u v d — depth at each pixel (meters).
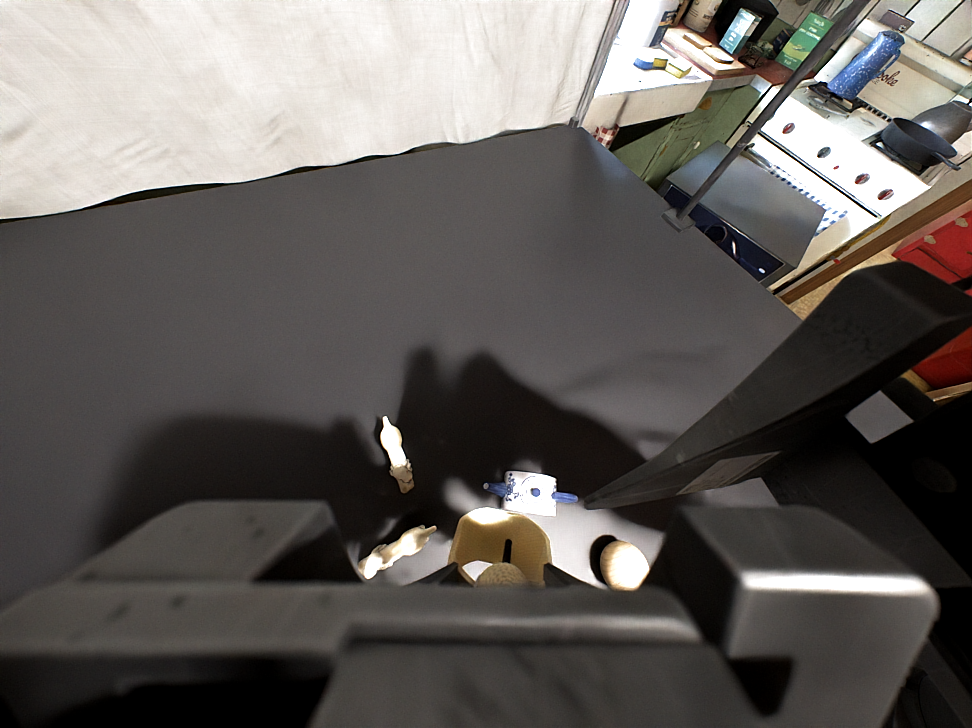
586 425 0.411
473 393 0.398
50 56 0.317
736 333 0.557
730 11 1.516
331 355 0.382
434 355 0.411
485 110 0.627
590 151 0.749
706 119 1.525
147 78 0.357
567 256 0.558
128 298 0.363
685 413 0.453
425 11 0.461
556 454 0.384
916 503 0.080
